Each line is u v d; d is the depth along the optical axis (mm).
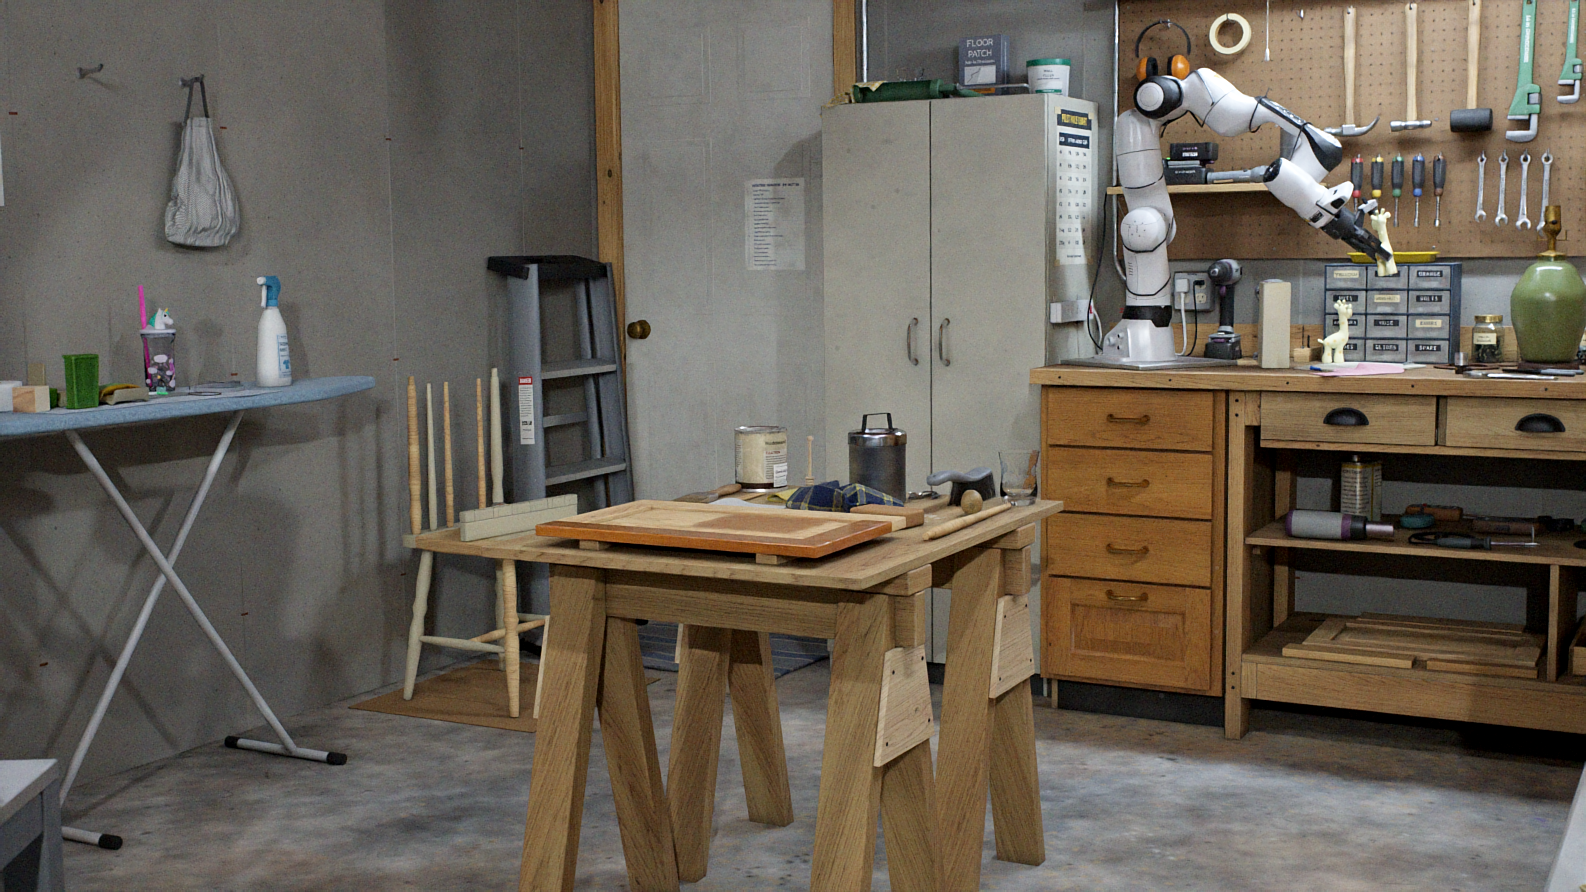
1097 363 4545
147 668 4310
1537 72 4477
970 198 4792
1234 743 4378
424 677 5153
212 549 4478
